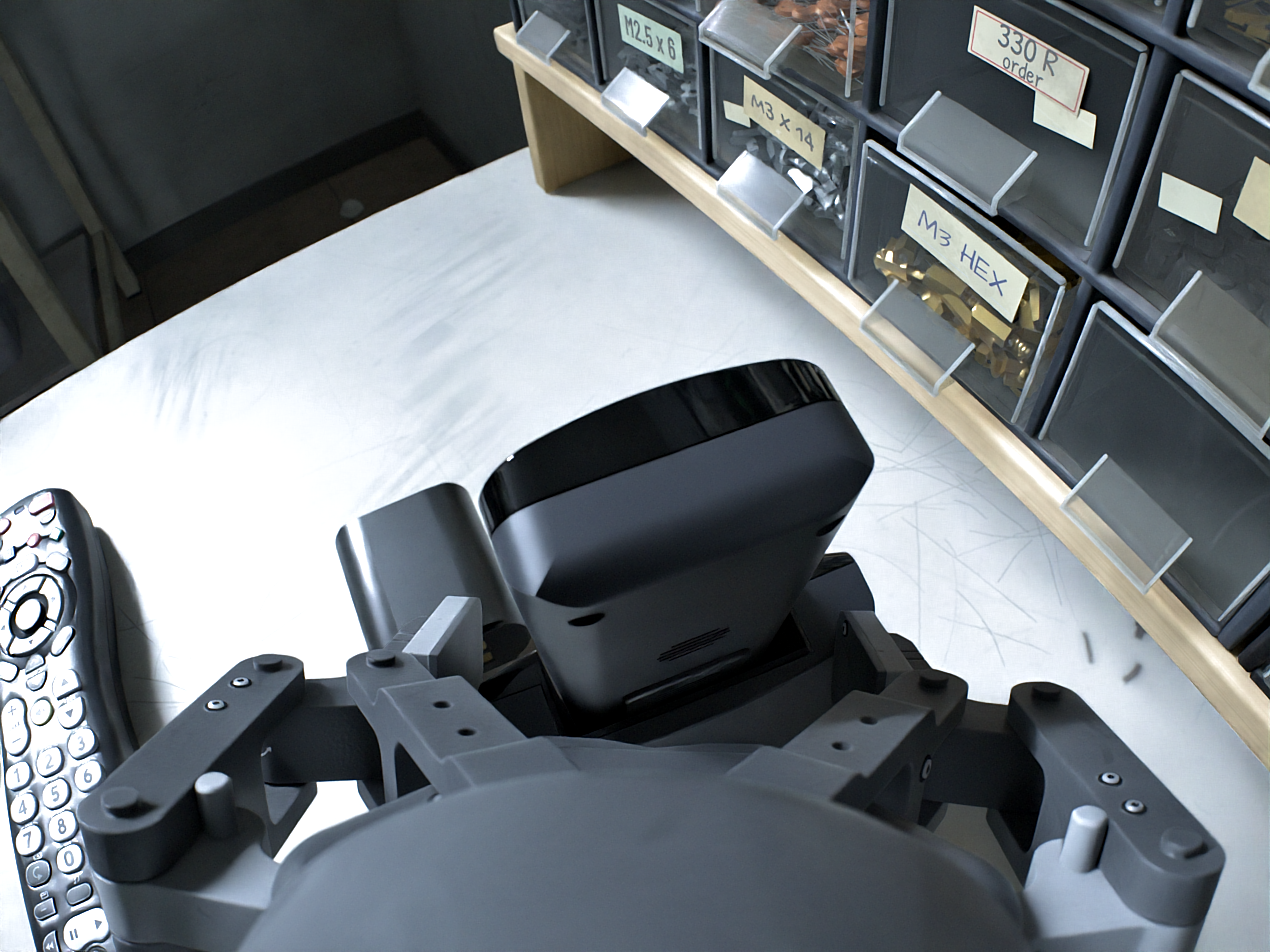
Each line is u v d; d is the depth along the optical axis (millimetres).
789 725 199
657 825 51
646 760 112
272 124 1624
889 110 186
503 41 345
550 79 323
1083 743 111
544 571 102
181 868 88
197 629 289
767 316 353
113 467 339
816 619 185
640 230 392
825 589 188
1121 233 144
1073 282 200
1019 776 126
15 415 367
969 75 194
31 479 340
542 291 373
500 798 56
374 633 248
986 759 128
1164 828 86
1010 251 213
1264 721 148
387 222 416
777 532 108
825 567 190
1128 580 174
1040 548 278
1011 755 126
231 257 1652
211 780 97
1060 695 128
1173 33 108
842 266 231
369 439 333
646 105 288
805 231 241
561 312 364
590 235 393
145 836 84
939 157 174
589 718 187
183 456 338
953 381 209
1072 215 161
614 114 293
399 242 405
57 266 1395
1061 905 85
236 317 386
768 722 191
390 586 254
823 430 109
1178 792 222
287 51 1530
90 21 1254
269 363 365
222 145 1591
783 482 107
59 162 1331
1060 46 205
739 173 260
